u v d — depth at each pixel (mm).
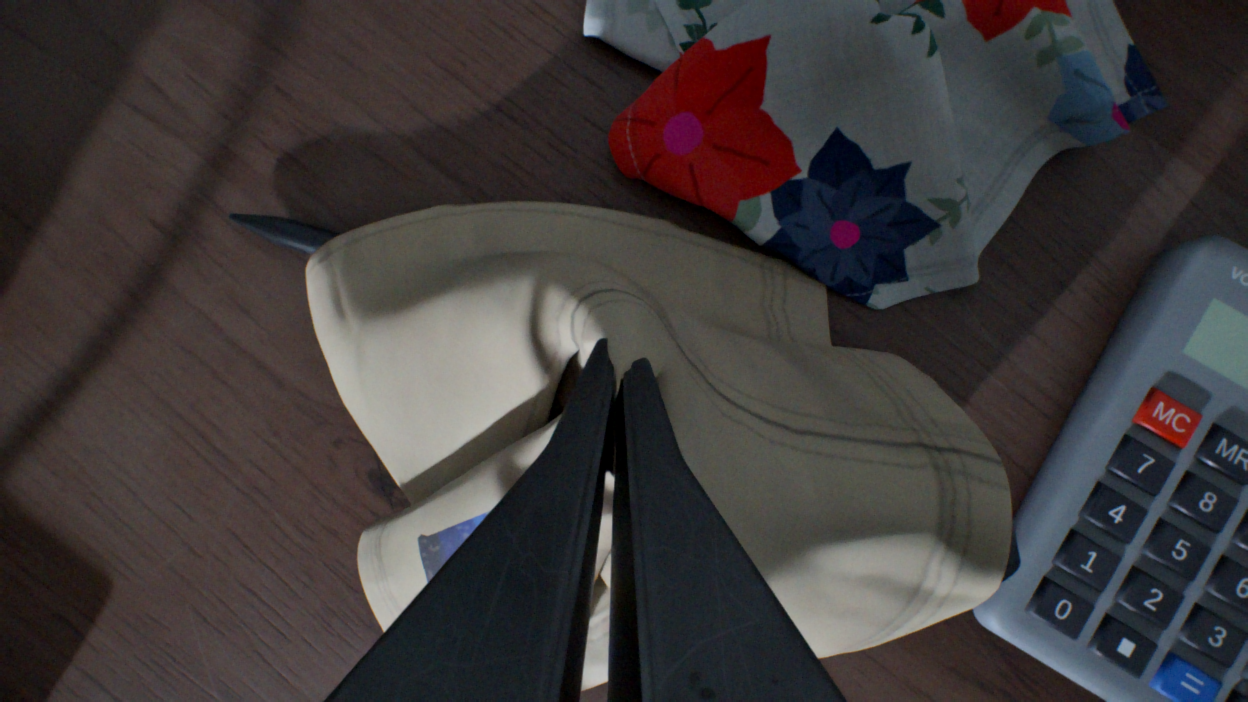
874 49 184
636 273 221
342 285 205
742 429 134
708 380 137
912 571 133
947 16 211
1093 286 231
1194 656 206
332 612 212
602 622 210
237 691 209
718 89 208
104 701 208
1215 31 241
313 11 230
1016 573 207
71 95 225
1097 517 205
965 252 215
